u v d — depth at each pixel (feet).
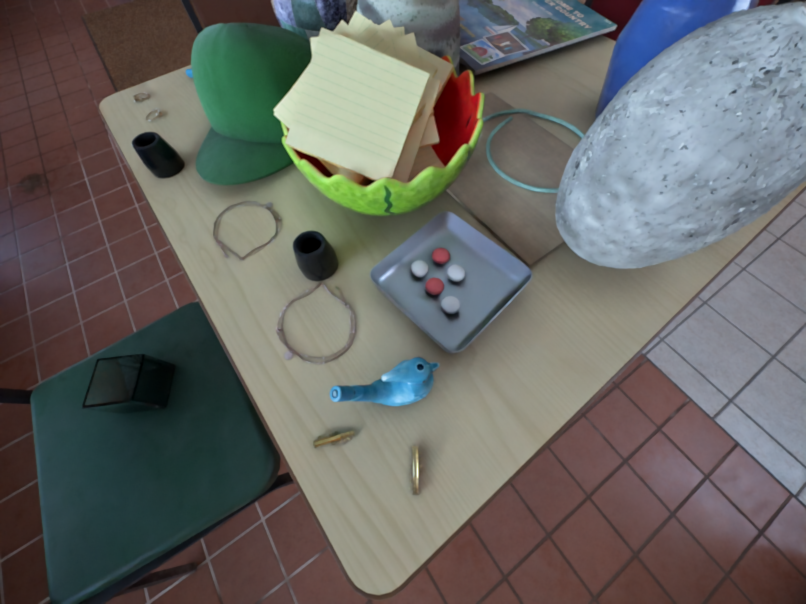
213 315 1.024
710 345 3.426
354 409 0.886
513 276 1.047
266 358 0.956
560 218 0.972
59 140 5.165
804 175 0.587
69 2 7.355
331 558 2.674
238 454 1.668
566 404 0.880
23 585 2.636
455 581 2.591
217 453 1.672
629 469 2.921
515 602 2.526
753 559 2.615
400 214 1.101
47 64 6.191
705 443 3.004
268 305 1.036
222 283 1.077
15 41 6.611
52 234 4.294
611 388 3.250
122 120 1.482
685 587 2.545
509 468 0.814
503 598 2.538
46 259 4.111
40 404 1.804
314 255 0.963
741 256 3.918
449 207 1.206
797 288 3.708
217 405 1.782
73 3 7.329
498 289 1.041
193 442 1.699
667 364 3.344
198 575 2.642
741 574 2.574
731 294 3.691
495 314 0.949
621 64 1.169
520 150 1.318
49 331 3.657
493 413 0.874
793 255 3.909
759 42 0.526
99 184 4.699
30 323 3.712
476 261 1.092
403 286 1.054
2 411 3.267
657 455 2.967
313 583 2.603
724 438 3.020
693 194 0.635
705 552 2.645
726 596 2.516
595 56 1.639
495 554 2.664
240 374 0.938
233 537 2.753
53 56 6.318
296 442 0.851
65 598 1.423
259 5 2.751
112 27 6.734
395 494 0.793
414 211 1.201
